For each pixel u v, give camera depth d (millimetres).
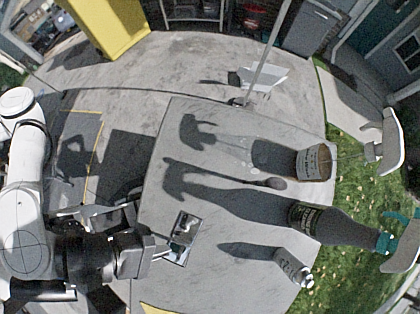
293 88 1169
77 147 1156
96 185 1089
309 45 984
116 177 1093
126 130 1152
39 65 1845
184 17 1161
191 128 348
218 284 286
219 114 351
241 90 1170
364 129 115
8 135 76
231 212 316
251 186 323
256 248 299
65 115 1241
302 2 509
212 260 299
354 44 1062
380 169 83
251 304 267
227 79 1193
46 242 66
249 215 313
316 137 333
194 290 284
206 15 1148
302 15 652
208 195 323
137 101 1193
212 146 339
